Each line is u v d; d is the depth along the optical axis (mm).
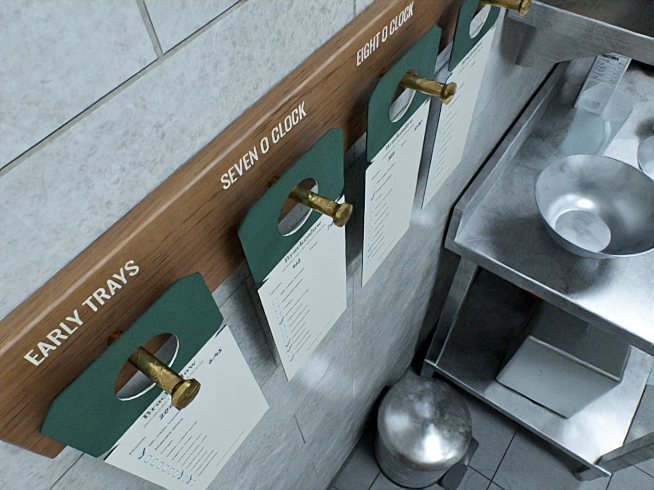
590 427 1451
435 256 1065
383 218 486
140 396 272
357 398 1128
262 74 280
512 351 1440
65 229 219
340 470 1518
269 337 487
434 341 1451
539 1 581
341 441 1252
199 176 253
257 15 254
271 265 328
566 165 984
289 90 287
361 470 1591
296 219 408
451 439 1276
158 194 247
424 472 1287
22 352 212
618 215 988
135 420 280
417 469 1259
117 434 271
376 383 1264
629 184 968
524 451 1606
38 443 250
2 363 206
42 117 186
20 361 214
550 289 928
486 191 1025
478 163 954
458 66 450
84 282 222
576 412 1411
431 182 575
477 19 540
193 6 218
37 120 184
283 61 290
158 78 221
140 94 217
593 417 1466
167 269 268
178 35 219
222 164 263
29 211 200
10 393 218
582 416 1469
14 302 216
